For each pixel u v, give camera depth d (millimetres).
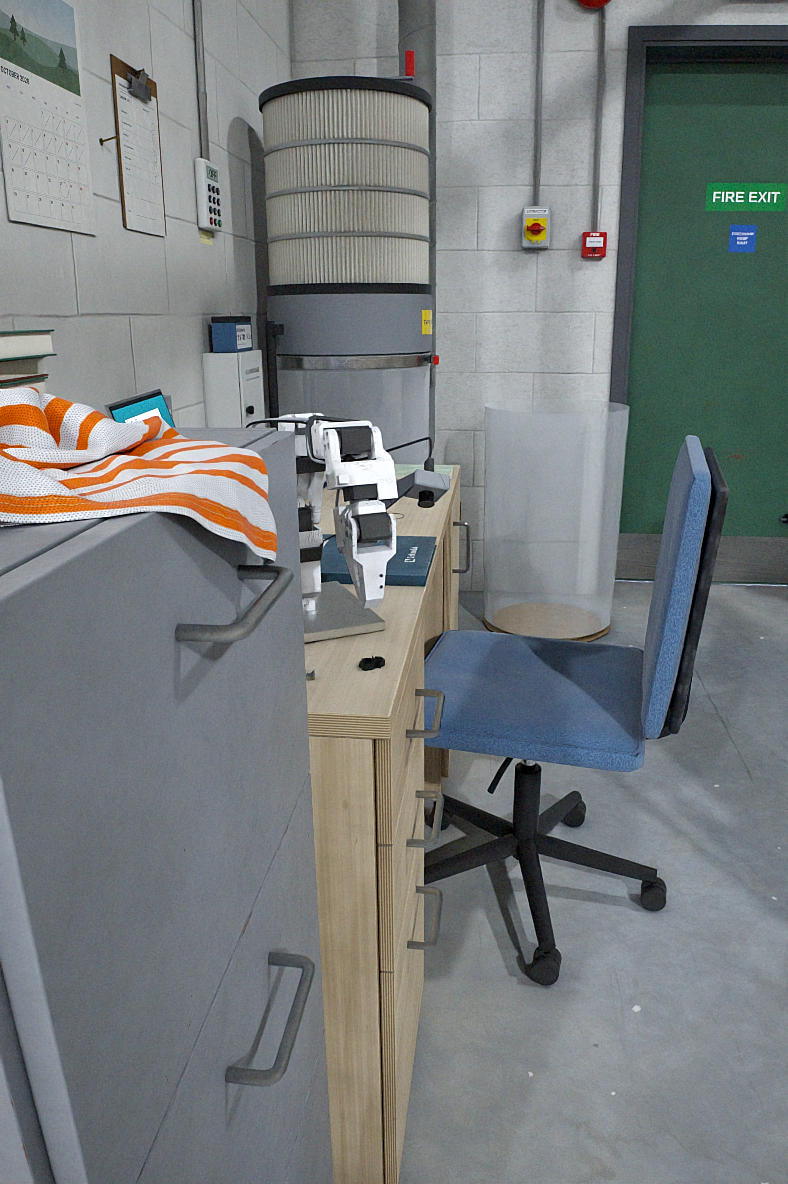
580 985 1419
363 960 898
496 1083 1232
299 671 724
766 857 1749
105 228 1611
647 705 1289
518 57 2853
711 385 3285
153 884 416
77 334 1523
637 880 1688
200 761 482
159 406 1691
